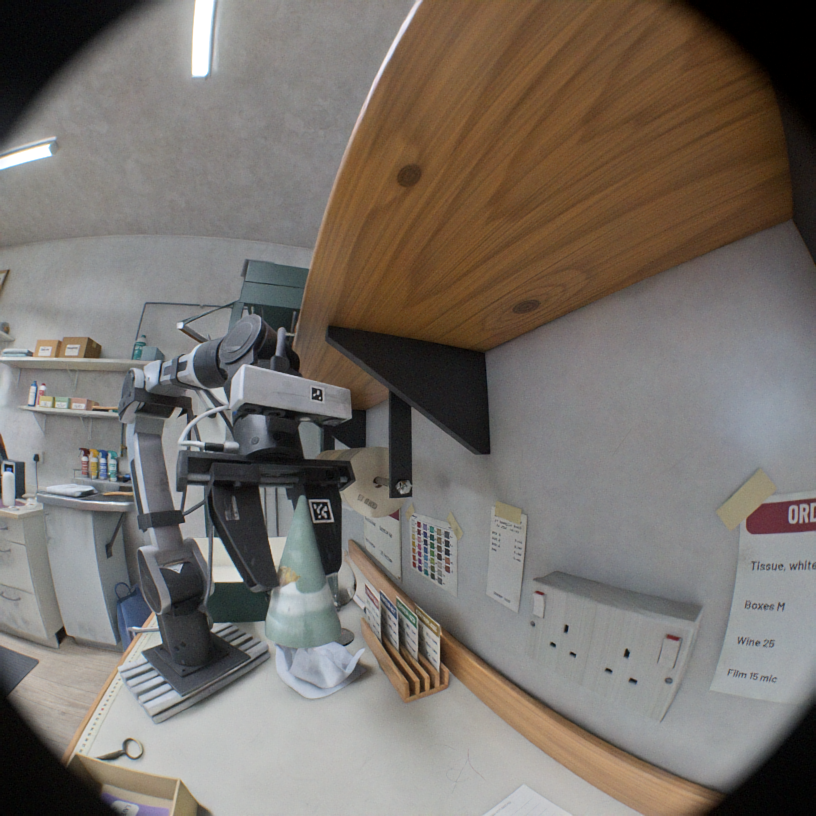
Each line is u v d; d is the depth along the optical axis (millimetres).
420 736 214
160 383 302
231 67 546
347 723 230
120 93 386
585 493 224
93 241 1179
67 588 669
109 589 849
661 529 156
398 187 118
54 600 618
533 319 263
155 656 226
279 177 1293
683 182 79
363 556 753
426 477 488
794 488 74
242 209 1483
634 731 111
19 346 856
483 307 245
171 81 482
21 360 778
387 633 401
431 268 189
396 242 161
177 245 1543
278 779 127
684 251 128
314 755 171
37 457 895
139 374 297
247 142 994
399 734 217
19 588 434
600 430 216
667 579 143
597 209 117
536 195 117
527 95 64
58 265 1021
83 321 1174
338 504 226
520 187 113
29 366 890
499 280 201
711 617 103
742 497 105
